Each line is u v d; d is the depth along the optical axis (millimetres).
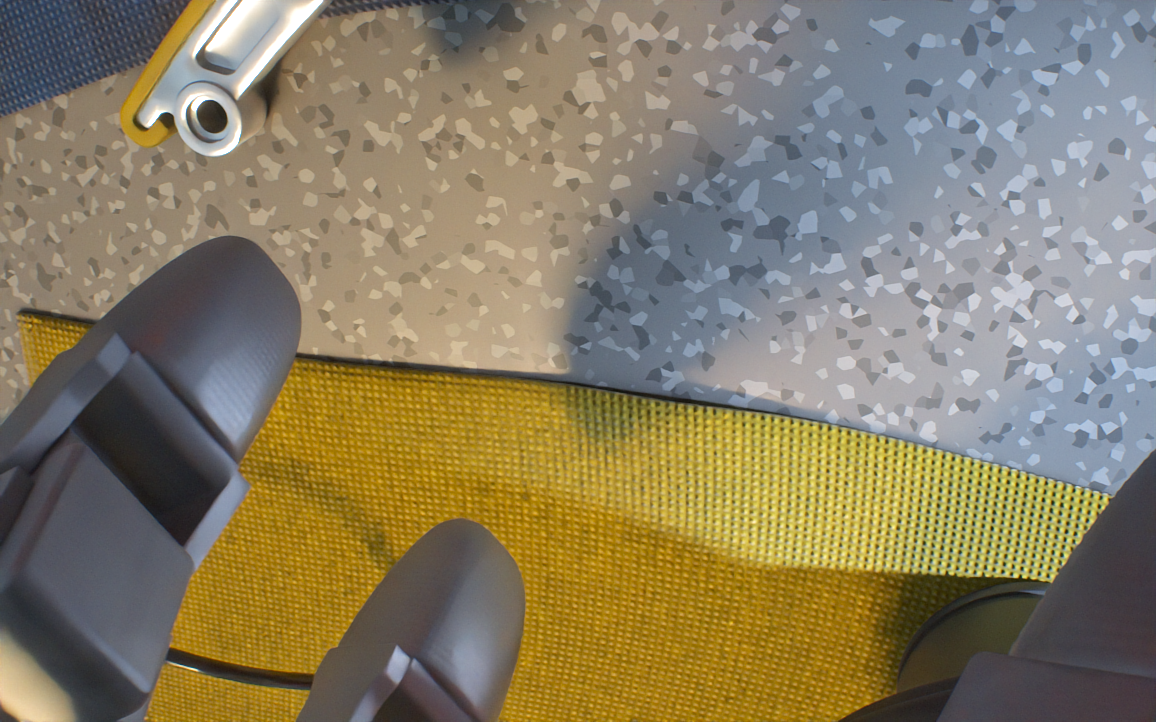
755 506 212
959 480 200
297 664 262
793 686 227
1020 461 197
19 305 243
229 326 157
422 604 179
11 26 214
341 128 206
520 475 223
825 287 194
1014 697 76
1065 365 188
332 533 243
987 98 174
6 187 232
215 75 197
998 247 183
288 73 204
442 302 215
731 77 184
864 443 202
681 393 209
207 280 158
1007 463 197
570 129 195
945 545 205
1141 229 175
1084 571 83
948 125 178
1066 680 74
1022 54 170
